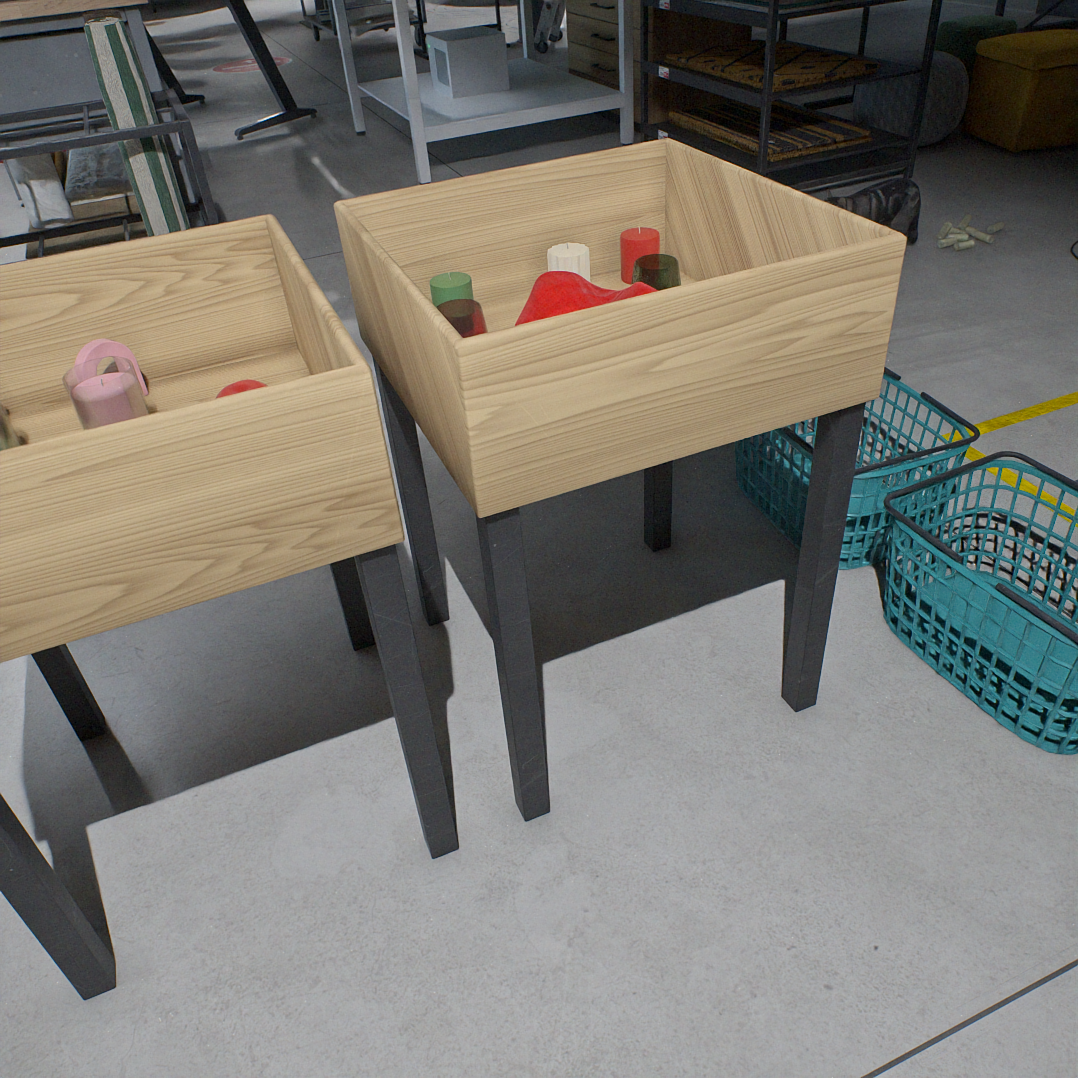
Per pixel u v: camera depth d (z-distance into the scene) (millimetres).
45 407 1209
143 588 846
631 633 1593
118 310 1184
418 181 3938
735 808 1292
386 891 1227
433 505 1953
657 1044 1047
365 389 826
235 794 1375
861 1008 1062
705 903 1181
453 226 1299
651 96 4012
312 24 7270
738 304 940
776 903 1174
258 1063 1062
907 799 1284
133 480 787
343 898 1224
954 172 3509
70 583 815
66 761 1452
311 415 819
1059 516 1769
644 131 3879
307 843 1297
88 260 1139
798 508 1692
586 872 1229
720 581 1687
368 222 1249
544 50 6161
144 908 1233
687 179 1332
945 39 3913
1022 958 1095
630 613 1635
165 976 1154
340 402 823
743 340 968
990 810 1260
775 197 1152
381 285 1081
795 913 1161
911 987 1077
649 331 914
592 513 1888
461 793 1347
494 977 1123
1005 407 2105
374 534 916
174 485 804
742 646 1549
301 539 885
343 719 1481
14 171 2994
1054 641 1219
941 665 1455
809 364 1024
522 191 1312
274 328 1277
